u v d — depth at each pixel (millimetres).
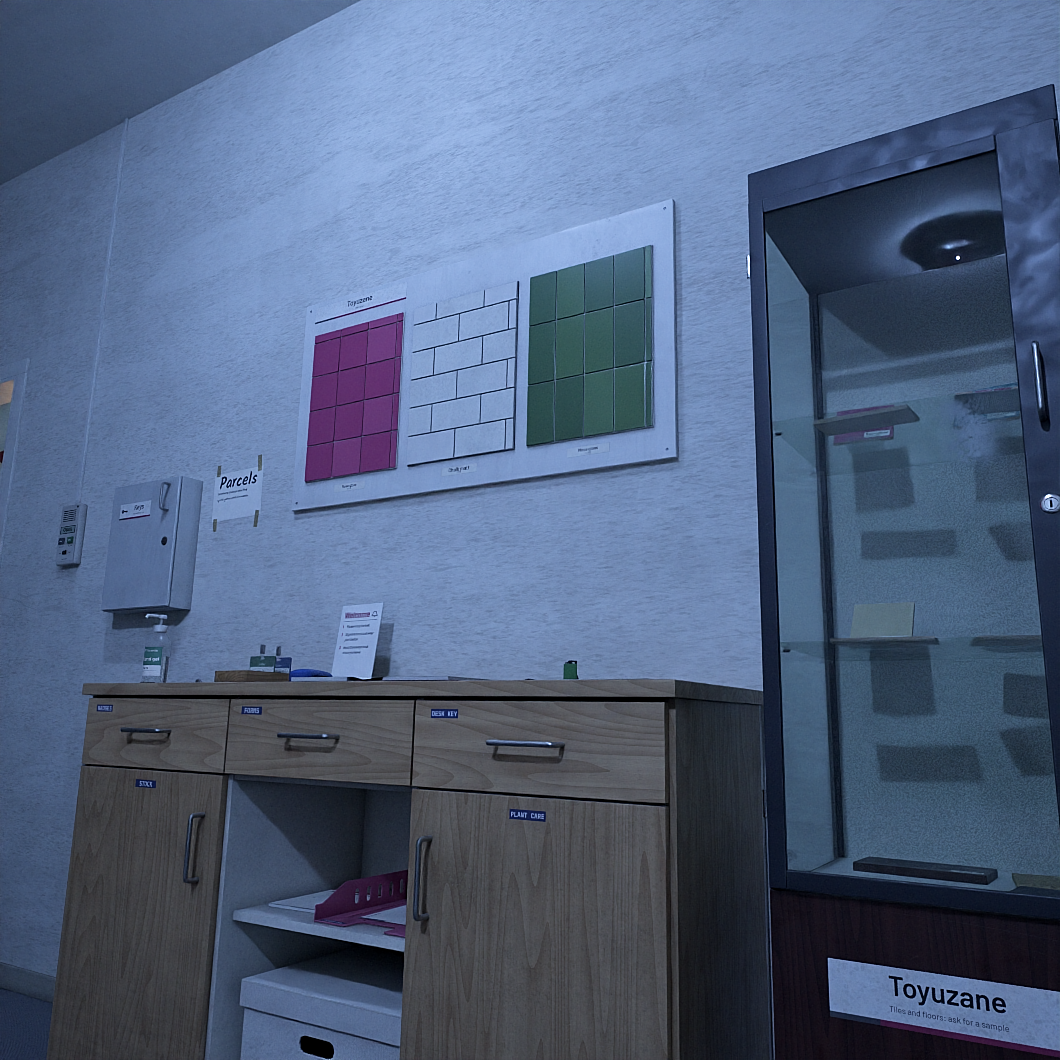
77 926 2048
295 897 1991
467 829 1564
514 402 2233
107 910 2006
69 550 3091
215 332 2944
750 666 1829
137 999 1905
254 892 1927
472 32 2584
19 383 3505
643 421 2031
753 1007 1603
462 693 1614
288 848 2017
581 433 2111
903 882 1232
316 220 2786
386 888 1966
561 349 2184
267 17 2950
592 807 1451
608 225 2191
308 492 2557
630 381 2068
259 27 2994
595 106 2303
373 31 2812
